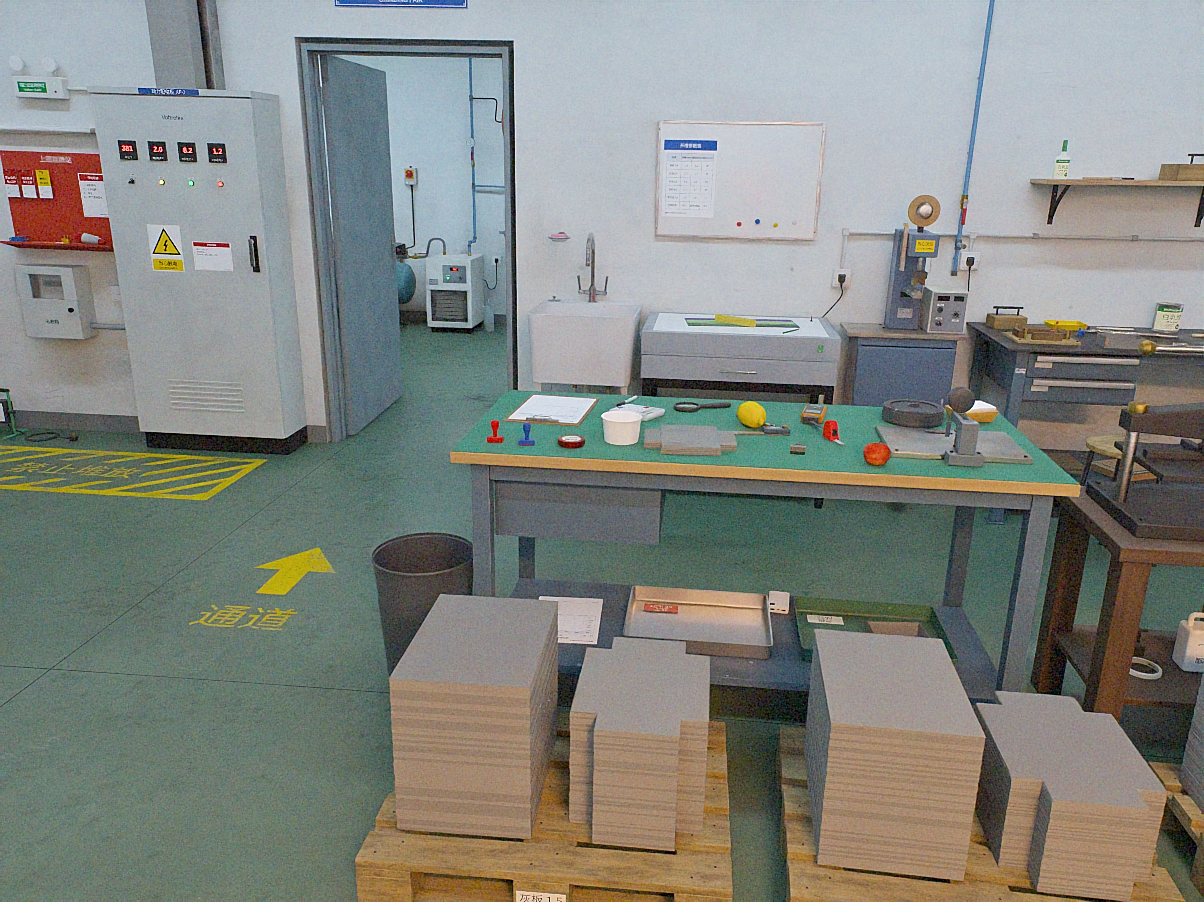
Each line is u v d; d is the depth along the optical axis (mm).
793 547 3956
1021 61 4310
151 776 2438
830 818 1960
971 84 4359
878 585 3618
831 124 4473
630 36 4452
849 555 3888
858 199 4560
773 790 2426
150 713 2706
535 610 2263
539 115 4602
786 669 2648
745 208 4614
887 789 1922
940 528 4201
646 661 2222
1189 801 2234
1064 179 4242
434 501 4392
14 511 4173
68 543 3849
